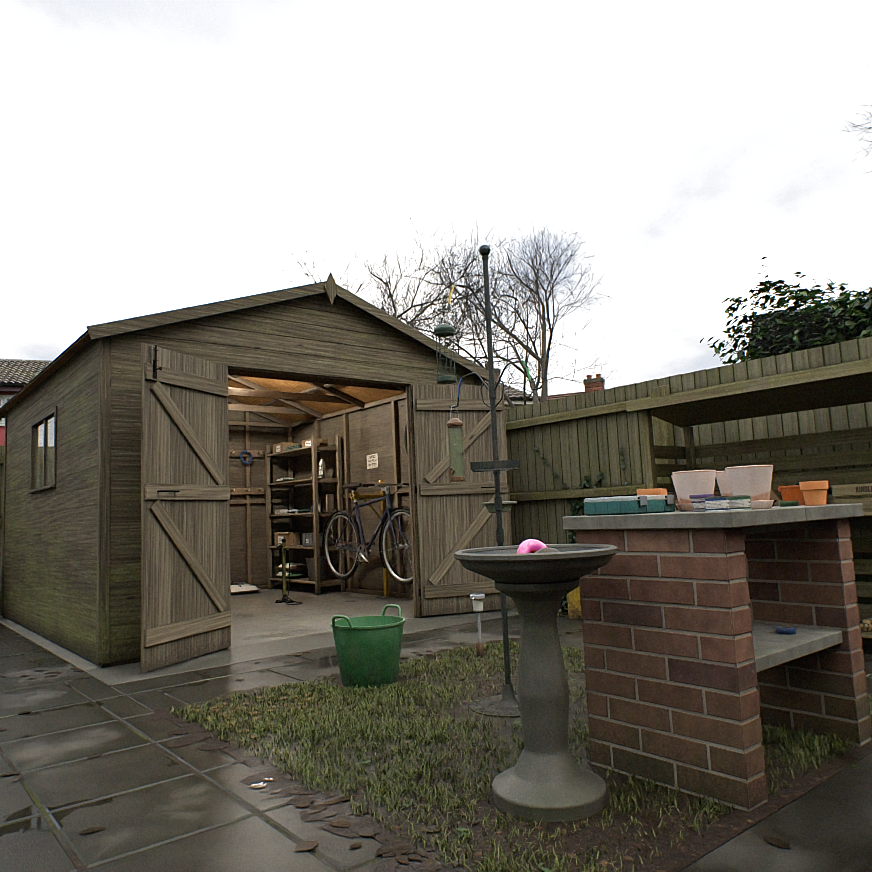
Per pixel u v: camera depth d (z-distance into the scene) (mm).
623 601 2240
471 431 5975
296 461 9041
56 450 5343
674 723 2084
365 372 5649
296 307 5323
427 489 5803
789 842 1728
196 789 2242
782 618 2573
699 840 1761
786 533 2573
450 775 2241
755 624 2611
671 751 2087
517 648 4304
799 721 2514
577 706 2994
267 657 4342
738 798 1926
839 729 2412
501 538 3107
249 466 8731
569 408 6258
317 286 5351
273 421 9028
